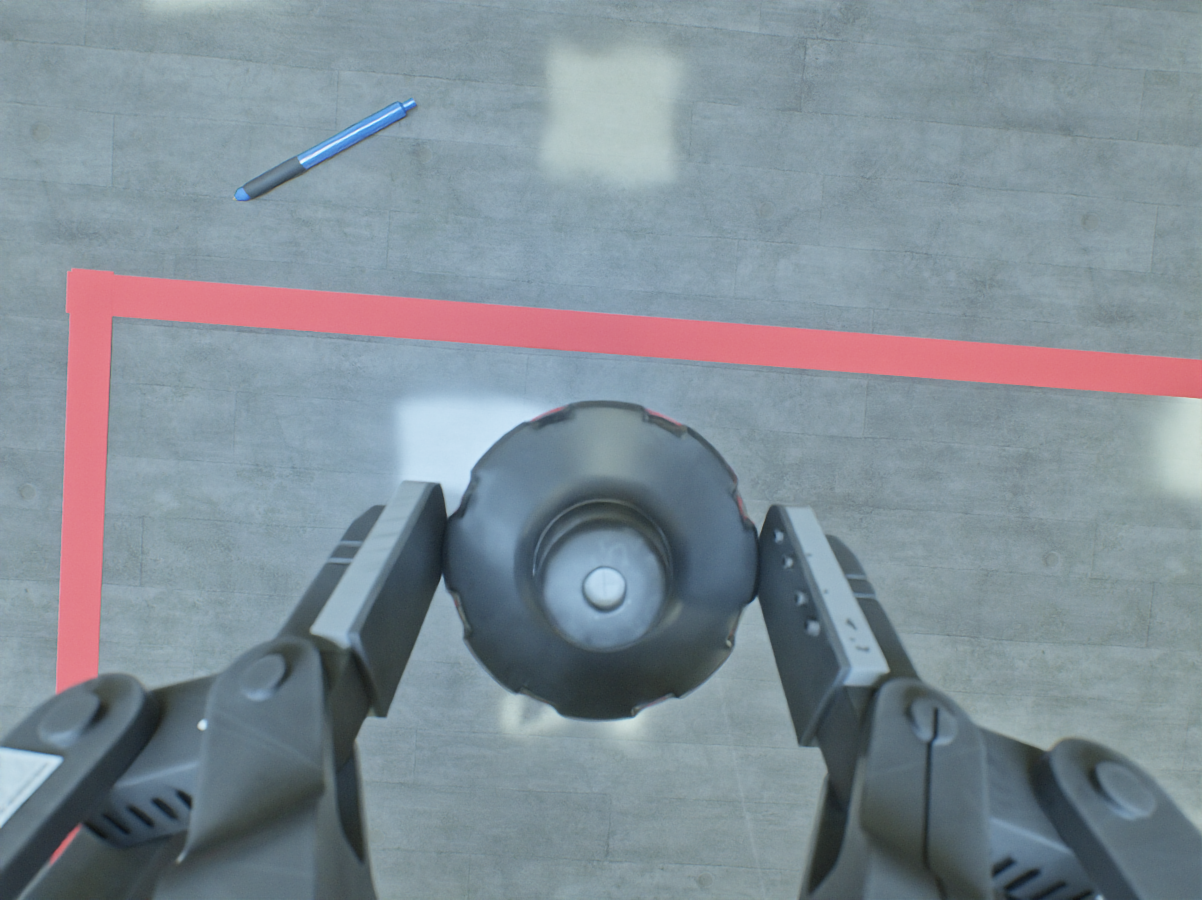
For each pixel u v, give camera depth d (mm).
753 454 360
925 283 358
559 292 352
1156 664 374
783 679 88
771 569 97
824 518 363
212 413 349
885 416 361
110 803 57
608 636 77
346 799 68
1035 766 61
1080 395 364
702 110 349
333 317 348
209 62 340
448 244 348
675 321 354
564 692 98
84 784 52
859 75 351
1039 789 59
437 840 365
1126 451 366
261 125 342
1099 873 52
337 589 74
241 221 344
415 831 365
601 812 368
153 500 350
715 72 348
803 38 349
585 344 353
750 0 347
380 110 336
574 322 353
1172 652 374
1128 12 354
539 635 96
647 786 368
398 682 84
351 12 341
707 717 367
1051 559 368
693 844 370
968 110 354
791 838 372
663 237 352
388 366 351
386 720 361
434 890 367
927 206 356
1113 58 355
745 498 361
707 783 369
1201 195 360
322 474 353
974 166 355
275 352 348
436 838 365
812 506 362
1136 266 361
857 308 357
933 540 366
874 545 365
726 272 354
